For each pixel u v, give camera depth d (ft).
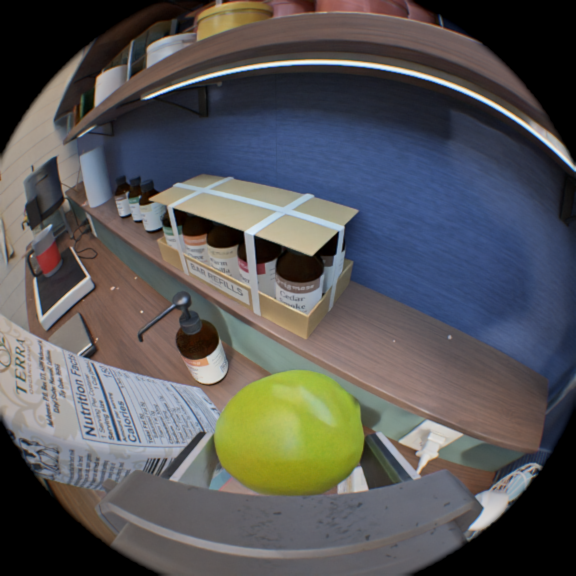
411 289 1.235
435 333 1.134
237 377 1.526
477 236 0.866
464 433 0.764
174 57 0.434
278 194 1.234
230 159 1.452
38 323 1.706
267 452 0.274
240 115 1.213
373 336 1.141
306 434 0.280
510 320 0.908
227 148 1.411
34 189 1.859
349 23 0.219
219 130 1.357
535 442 0.491
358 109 0.874
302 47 0.342
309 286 1.023
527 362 0.891
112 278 2.223
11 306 2.947
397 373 0.992
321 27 0.251
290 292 1.046
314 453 0.269
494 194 0.713
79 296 1.931
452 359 1.013
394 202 1.045
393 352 1.071
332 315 1.240
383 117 0.836
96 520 1.591
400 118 0.795
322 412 0.303
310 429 0.284
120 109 1.088
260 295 1.145
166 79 0.551
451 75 0.252
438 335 1.124
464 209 0.848
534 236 0.644
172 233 1.379
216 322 1.600
